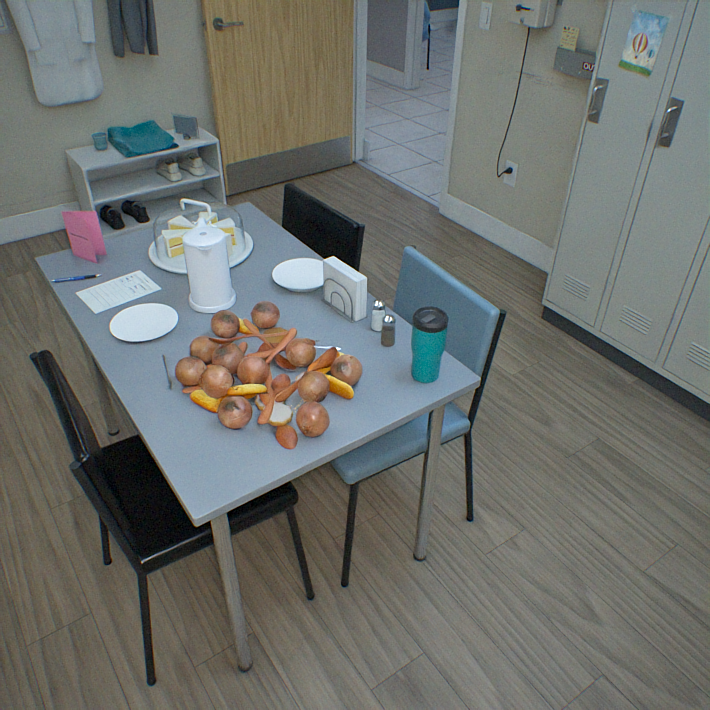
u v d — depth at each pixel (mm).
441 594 1930
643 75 2249
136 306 1792
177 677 1732
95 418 2524
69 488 2245
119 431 2464
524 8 2863
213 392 1445
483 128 3466
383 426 1438
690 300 2393
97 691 1702
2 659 1768
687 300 2403
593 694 1702
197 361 1515
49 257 2031
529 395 2644
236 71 3772
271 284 1910
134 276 1940
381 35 6119
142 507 1588
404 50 5927
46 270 1967
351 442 1399
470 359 1749
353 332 1720
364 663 1764
